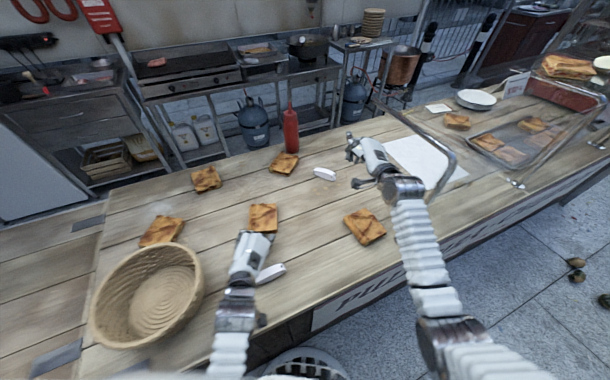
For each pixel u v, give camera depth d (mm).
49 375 457
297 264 608
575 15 1021
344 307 874
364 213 692
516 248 1580
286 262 613
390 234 668
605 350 1181
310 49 1812
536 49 3057
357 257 620
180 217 718
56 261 623
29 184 1614
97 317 459
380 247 640
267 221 674
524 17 2729
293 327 750
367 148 571
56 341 496
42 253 640
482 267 1490
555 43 1103
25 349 487
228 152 2148
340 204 748
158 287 564
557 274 1454
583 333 1233
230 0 1695
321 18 1985
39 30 1411
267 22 1892
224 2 1688
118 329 483
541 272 1464
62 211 1843
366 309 1326
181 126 1971
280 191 790
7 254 639
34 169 1562
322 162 893
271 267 572
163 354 477
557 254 1551
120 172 1902
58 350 483
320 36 2019
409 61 2291
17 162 1493
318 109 2564
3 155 1436
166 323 509
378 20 2048
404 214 430
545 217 1756
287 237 665
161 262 590
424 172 847
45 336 503
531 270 1473
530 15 2667
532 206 1151
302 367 635
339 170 860
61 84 1430
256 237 539
